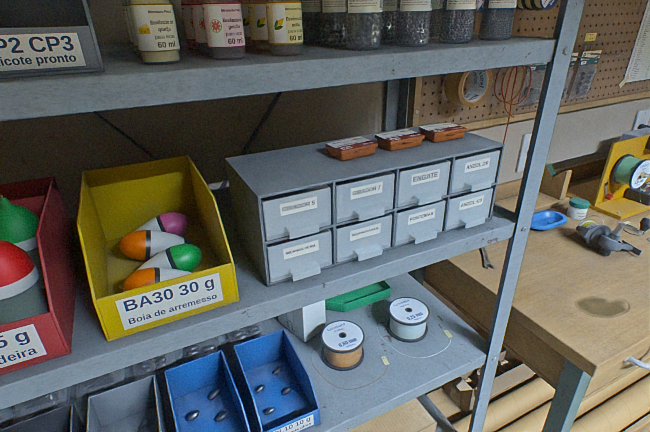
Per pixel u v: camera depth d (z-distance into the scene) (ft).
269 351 2.599
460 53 1.602
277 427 2.119
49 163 2.278
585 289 2.852
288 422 2.143
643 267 3.073
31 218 1.624
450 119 3.375
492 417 4.220
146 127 2.425
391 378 2.525
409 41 1.661
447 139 2.134
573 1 1.739
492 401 4.612
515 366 5.050
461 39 1.755
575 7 1.759
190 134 2.555
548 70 1.981
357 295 3.230
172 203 2.195
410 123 3.225
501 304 2.482
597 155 4.687
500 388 4.230
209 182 2.736
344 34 1.770
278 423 2.257
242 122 2.672
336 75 1.404
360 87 2.959
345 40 1.750
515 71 3.485
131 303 1.467
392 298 3.210
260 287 1.759
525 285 2.903
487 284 2.921
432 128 2.155
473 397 4.364
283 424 2.133
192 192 2.220
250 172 1.786
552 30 3.484
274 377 2.537
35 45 1.070
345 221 1.809
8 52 1.051
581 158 4.569
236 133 2.684
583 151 4.532
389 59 1.471
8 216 1.564
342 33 1.762
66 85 1.073
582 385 2.501
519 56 1.748
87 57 1.133
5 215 1.562
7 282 1.337
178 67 1.225
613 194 3.975
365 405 2.359
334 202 1.736
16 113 1.050
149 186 2.105
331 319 3.008
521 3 3.121
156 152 2.507
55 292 1.436
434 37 2.098
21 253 1.390
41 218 1.513
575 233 3.537
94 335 1.520
